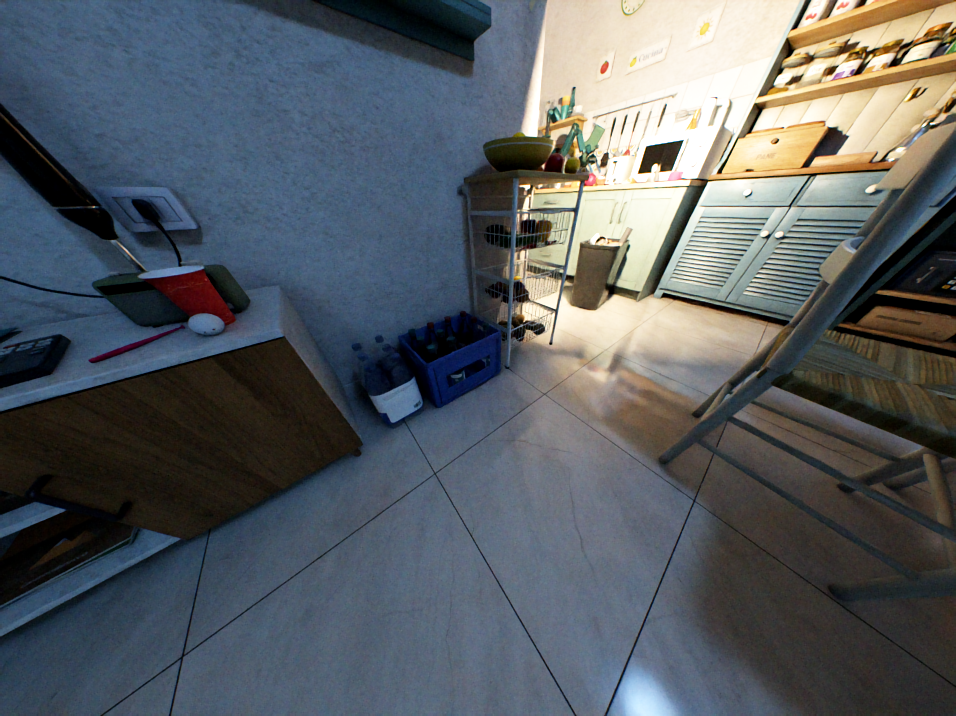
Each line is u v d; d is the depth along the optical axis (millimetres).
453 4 564
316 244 692
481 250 1087
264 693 410
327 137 601
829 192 1160
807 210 1230
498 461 766
